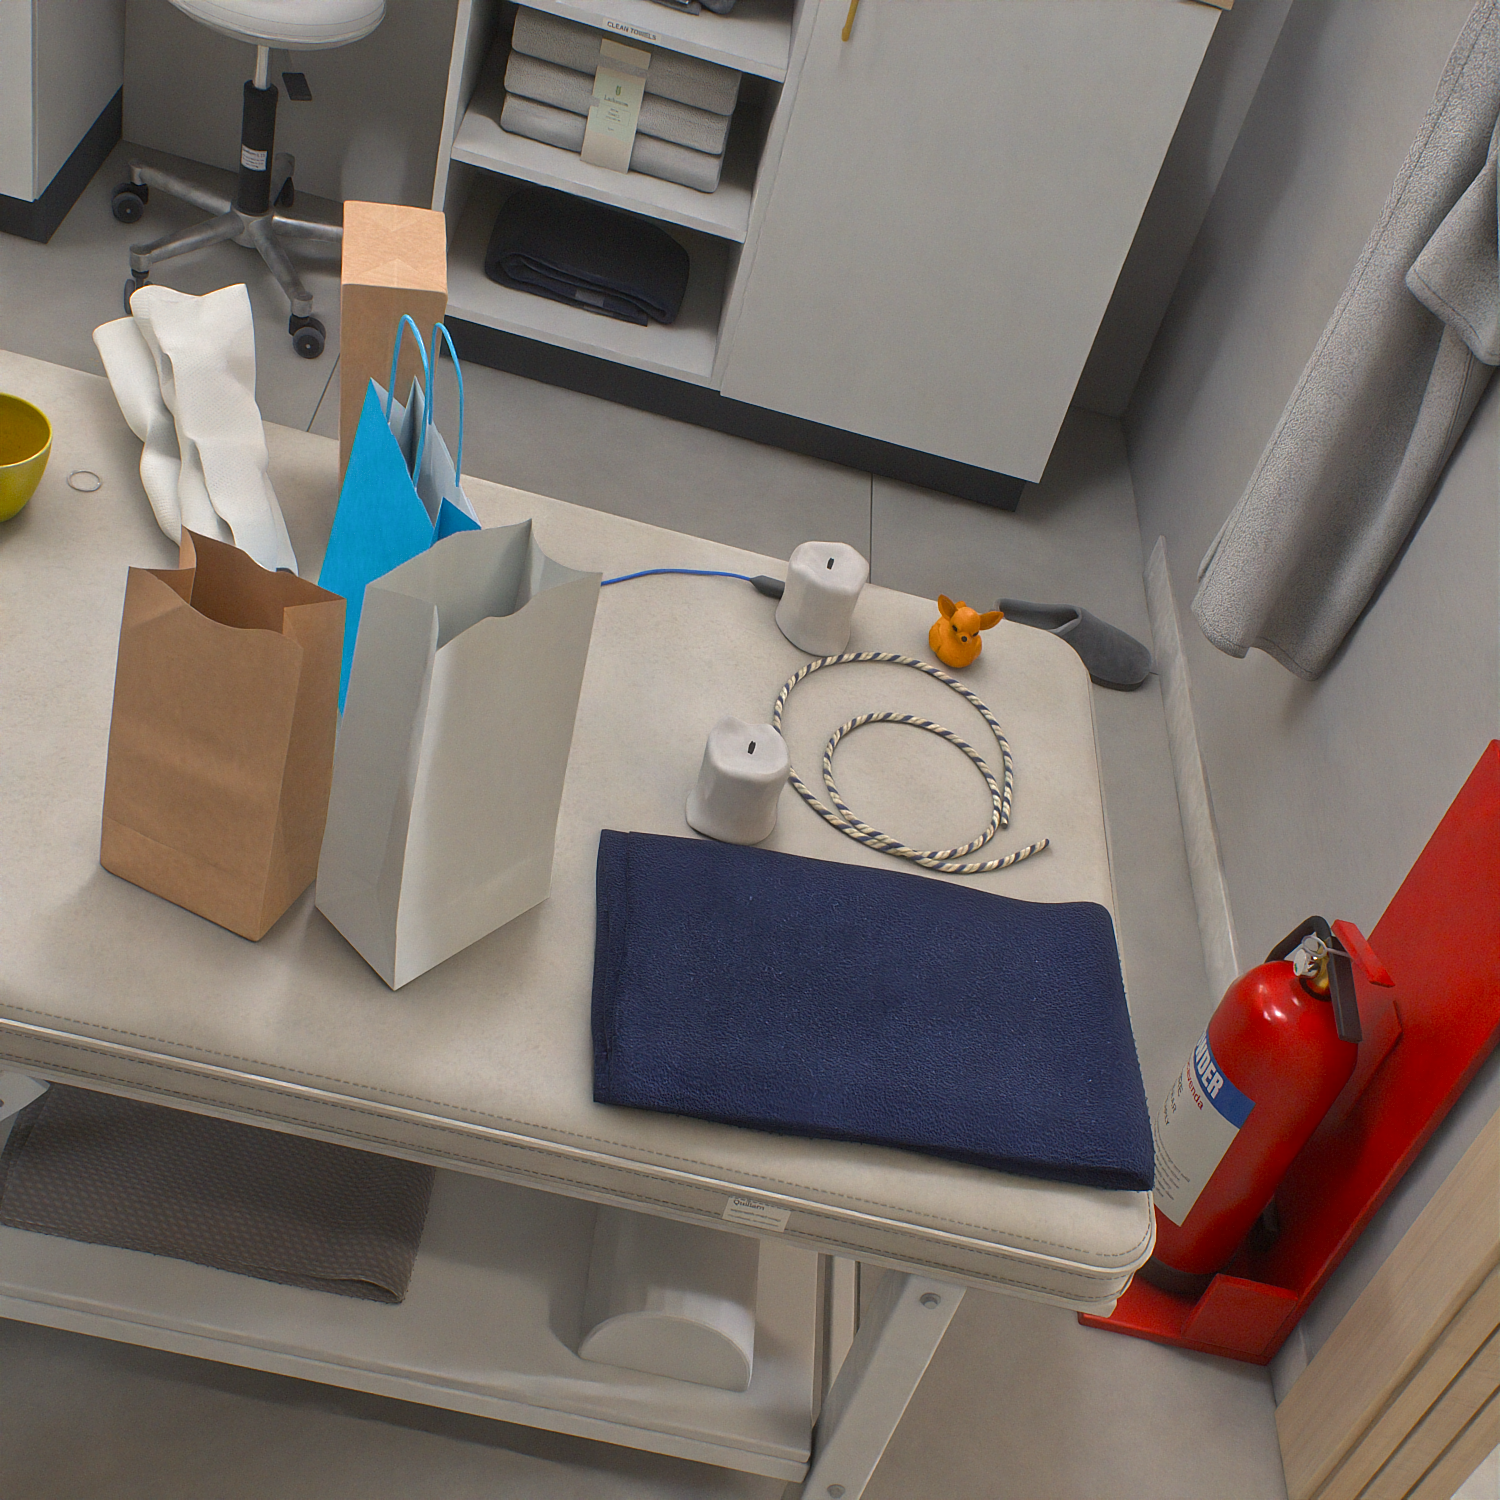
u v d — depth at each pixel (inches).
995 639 71.83
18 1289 61.38
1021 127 107.32
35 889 51.77
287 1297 63.47
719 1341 63.48
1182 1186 79.61
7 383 67.07
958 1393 77.49
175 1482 66.74
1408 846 80.57
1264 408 109.44
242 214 118.41
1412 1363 71.27
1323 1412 76.49
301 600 48.79
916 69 105.69
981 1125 53.50
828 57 105.58
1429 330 82.64
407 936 51.70
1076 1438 77.46
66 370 68.93
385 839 51.65
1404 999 75.82
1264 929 93.68
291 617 47.76
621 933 55.22
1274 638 92.74
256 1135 66.56
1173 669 114.32
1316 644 91.32
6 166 112.52
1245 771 100.51
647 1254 64.59
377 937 52.59
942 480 124.80
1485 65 75.82
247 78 126.54
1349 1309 76.14
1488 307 78.67
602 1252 65.93
